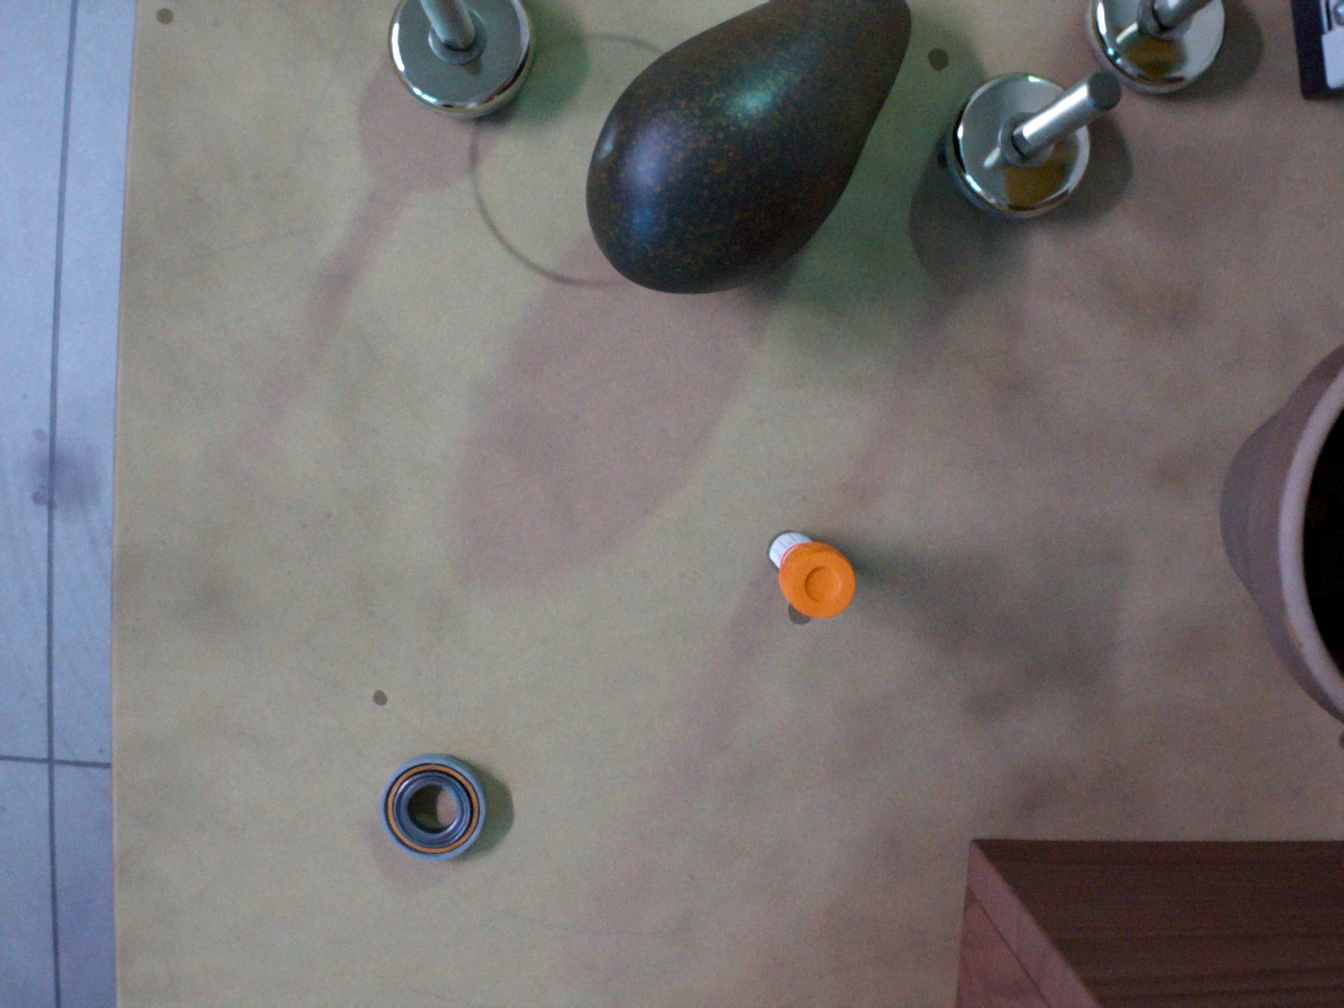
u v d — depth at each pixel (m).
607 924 0.415
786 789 0.414
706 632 0.410
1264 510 0.326
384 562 0.406
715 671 0.411
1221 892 0.371
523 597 0.408
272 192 0.398
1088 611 0.414
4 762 1.162
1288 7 0.406
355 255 0.400
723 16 0.400
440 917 0.413
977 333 0.408
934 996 0.420
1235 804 0.420
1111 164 0.407
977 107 0.388
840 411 0.408
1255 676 0.418
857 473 0.409
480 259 0.401
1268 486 0.326
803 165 0.341
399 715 0.409
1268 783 0.420
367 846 0.411
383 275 0.401
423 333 0.402
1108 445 0.412
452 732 0.409
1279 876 0.385
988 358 0.409
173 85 0.395
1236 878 0.383
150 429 0.401
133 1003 0.411
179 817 0.408
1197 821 0.420
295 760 0.408
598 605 0.409
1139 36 0.388
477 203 0.400
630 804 0.413
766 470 0.408
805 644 0.412
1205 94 0.406
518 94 0.399
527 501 0.406
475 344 0.403
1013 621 0.414
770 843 0.415
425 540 0.406
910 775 0.415
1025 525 0.412
